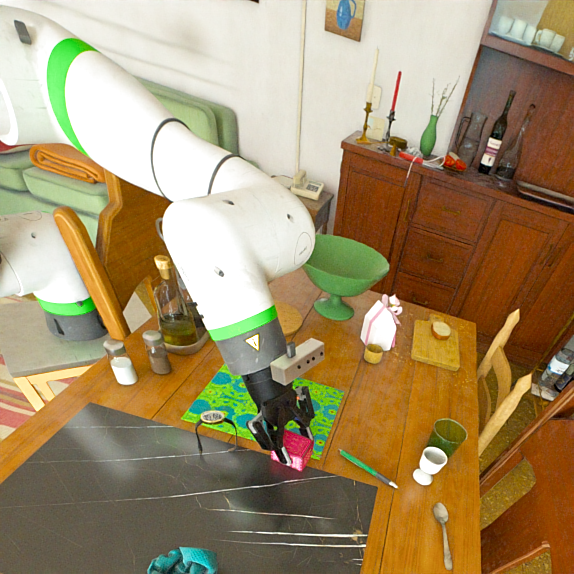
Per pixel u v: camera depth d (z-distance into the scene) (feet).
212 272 1.325
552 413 2.185
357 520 1.946
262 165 7.475
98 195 6.307
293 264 1.653
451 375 3.001
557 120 6.058
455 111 6.290
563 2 5.158
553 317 7.332
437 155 6.784
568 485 1.848
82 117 1.550
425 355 3.020
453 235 6.652
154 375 2.304
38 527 1.589
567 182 6.628
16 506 1.624
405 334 3.256
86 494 1.725
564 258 6.511
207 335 2.590
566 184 6.652
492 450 6.414
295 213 1.521
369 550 1.856
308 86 6.433
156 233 2.601
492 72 5.803
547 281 6.864
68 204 6.468
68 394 2.073
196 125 6.275
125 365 2.122
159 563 1.528
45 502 1.662
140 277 2.547
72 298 2.815
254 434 1.805
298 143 7.050
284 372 1.442
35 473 1.738
